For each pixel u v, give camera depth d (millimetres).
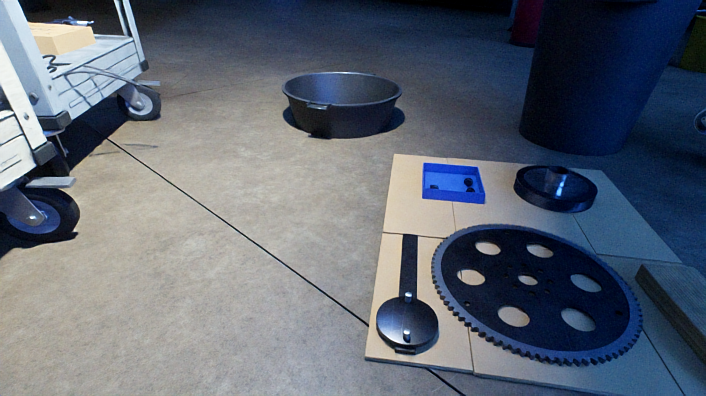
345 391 559
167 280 731
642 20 1054
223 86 1775
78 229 852
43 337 623
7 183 689
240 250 810
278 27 3213
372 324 650
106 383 561
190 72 1946
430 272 763
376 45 2743
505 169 1157
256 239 842
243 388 558
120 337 624
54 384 560
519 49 2786
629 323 666
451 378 583
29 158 734
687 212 1008
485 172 1135
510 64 2377
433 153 1253
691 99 1845
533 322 659
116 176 1049
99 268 753
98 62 1068
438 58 2458
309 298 704
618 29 1074
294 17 3739
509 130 1449
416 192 1022
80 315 659
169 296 698
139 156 1153
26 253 784
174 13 3557
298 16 3808
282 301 696
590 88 1169
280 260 789
